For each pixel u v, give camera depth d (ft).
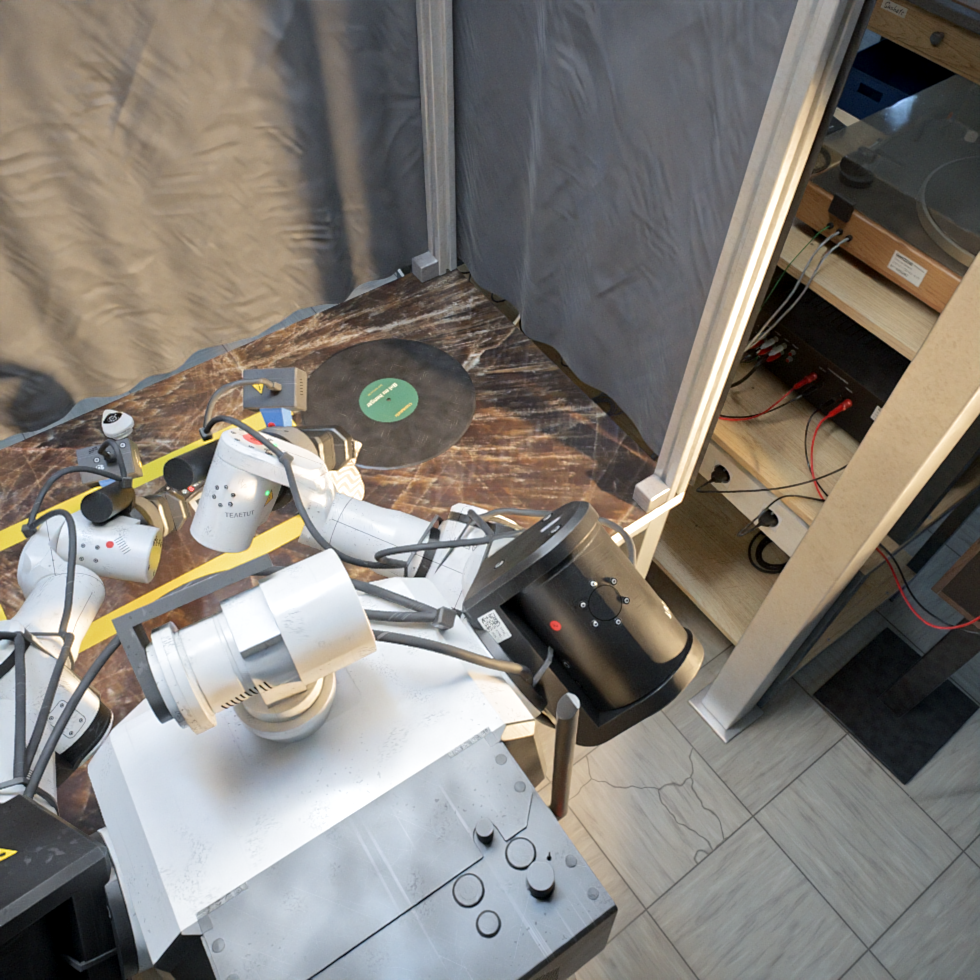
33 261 3.794
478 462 4.343
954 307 2.875
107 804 1.645
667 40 3.062
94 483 3.369
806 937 5.143
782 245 3.038
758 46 2.735
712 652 6.263
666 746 5.834
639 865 5.371
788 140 2.587
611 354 4.402
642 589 1.940
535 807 1.569
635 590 1.919
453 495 4.215
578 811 5.563
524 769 1.849
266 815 1.571
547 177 4.015
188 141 3.827
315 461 2.809
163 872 1.511
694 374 3.542
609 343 4.356
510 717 1.704
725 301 3.163
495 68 3.991
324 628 1.447
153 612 1.417
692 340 3.715
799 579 4.334
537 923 1.439
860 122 4.906
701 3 2.872
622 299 4.082
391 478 4.272
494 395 4.624
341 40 3.964
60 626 2.477
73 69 3.376
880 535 3.919
